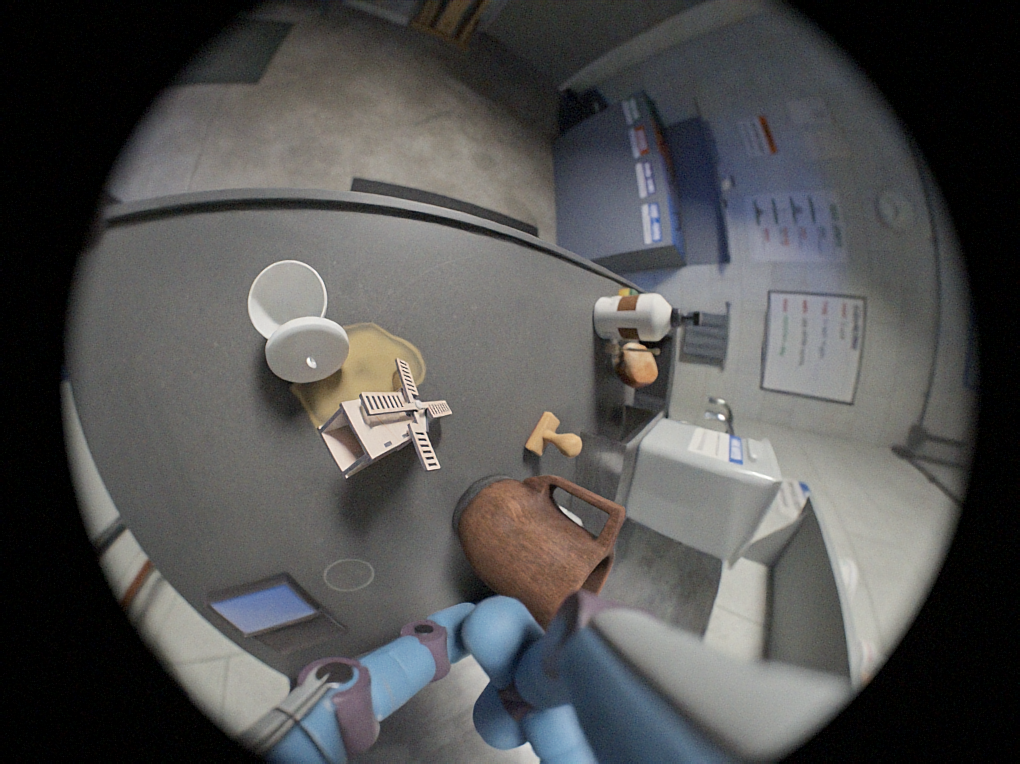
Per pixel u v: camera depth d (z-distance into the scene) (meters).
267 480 0.110
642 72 0.816
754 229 0.790
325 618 0.127
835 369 0.557
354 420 0.105
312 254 0.119
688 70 0.576
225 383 0.086
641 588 0.286
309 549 0.131
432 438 0.217
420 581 0.218
